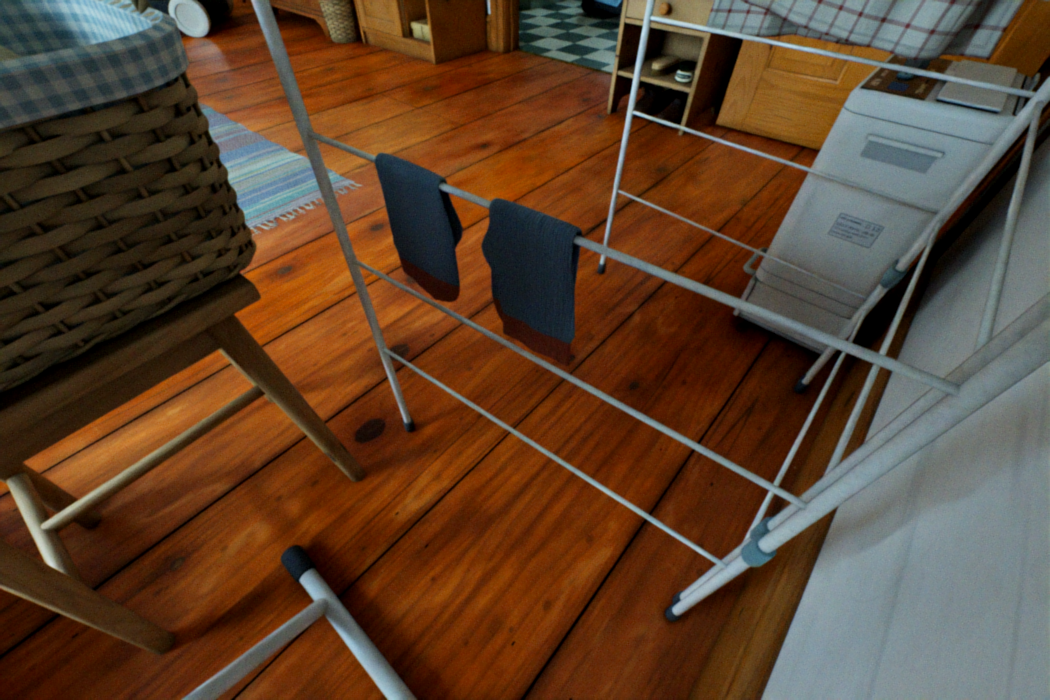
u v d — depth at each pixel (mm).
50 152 289
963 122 601
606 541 697
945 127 615
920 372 221
